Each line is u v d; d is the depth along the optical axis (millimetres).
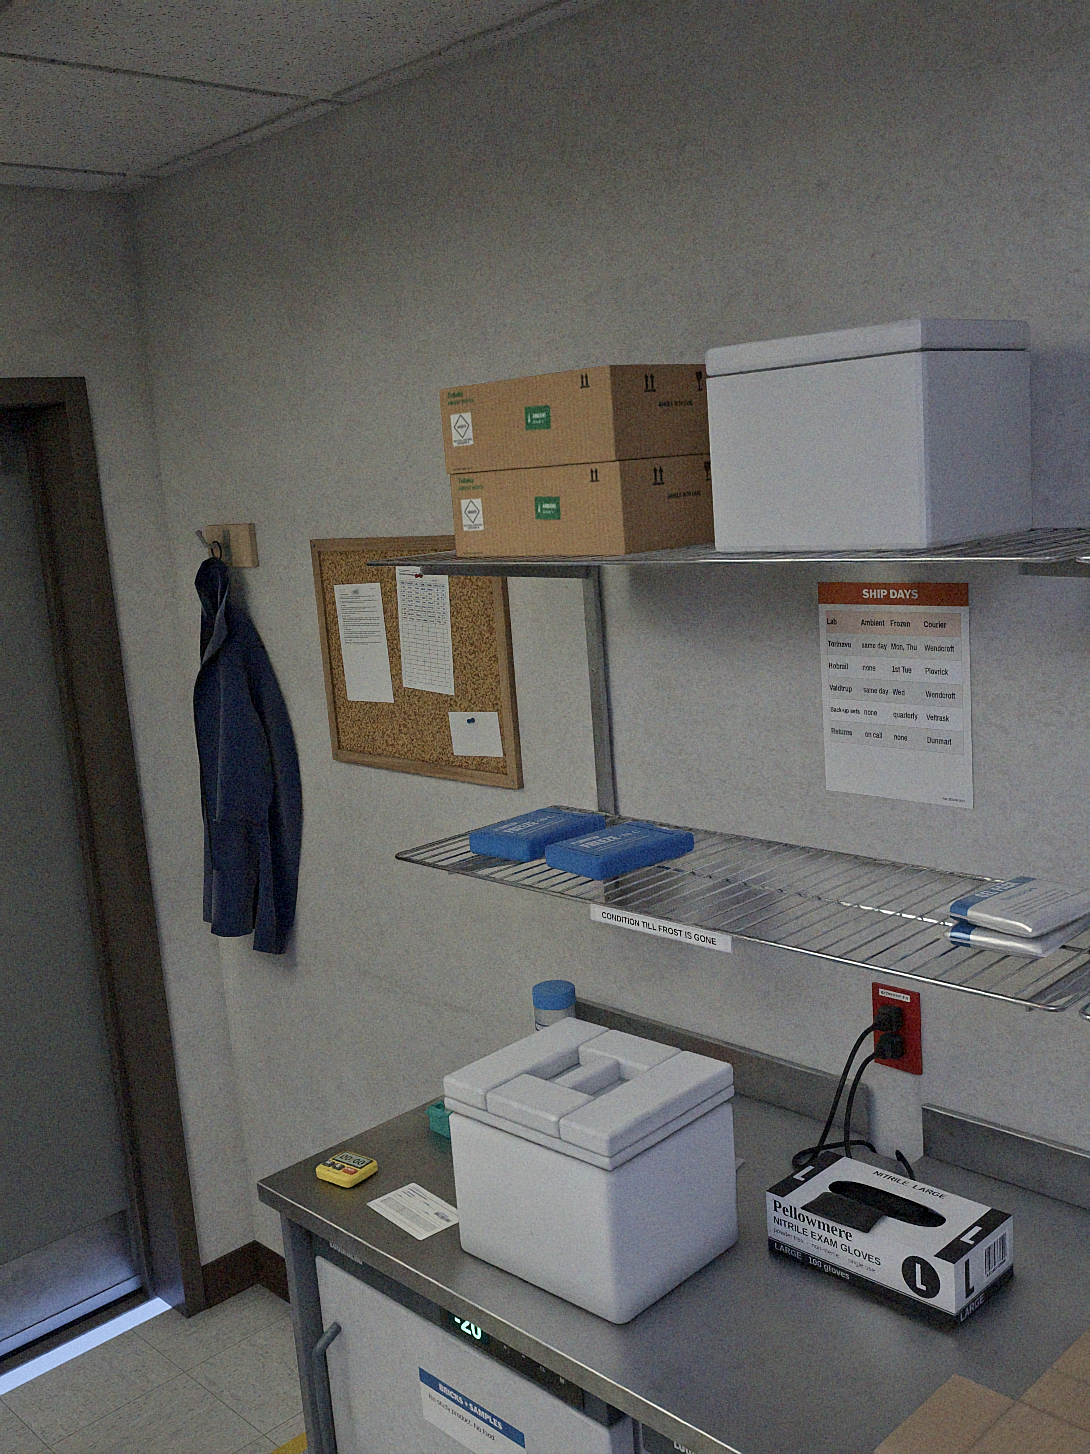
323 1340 1942
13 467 2947
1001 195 1578
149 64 2027
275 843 2904
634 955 2221
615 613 2119
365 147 2338
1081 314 1537
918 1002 1846
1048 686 1642
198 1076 3175
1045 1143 1729
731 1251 1673
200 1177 3199
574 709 2219
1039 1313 1510
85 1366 3046
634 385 1663
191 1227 3179
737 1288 1598
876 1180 1662
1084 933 1665
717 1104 1637
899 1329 1502
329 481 2574
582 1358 1494
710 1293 1592
